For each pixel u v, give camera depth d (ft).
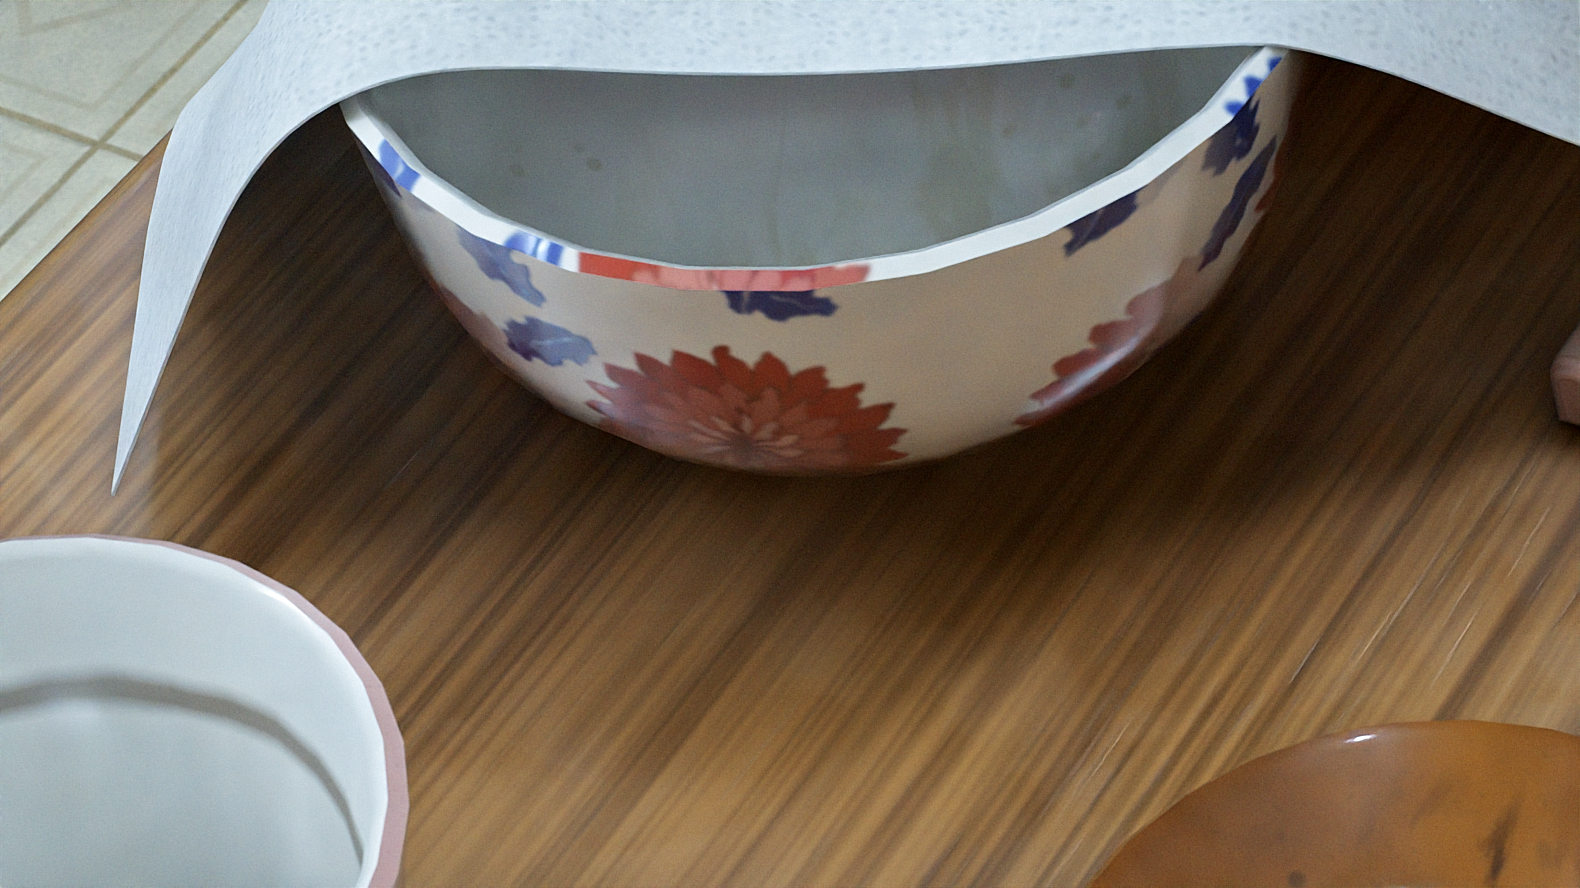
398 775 1.347
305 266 1.810
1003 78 1.760
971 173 1.741
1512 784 1.467
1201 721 1.569
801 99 1.774
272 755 1.444
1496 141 1.771
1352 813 1.472
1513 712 1.553
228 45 5.830
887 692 1.599
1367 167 1.769
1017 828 1.544
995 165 1.742
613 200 1.735
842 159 1.757
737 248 1.727
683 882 1.546
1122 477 1.662
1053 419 1.580
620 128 1.756
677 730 1.599
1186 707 1.575
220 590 1.419
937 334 1.495
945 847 1.542
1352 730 1.478
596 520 1.682
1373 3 1.545
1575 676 1.562
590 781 1.586
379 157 1.547
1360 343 1.697
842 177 1.749
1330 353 1.695
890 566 1.644
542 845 1.567
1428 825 1.469
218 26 5.862
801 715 1.596
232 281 1.809
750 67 1.543
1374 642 1.585
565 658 1.632
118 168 5.675
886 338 1.494
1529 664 1.568
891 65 1.535
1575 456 1.639
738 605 1.640
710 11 1.567
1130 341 1.549
